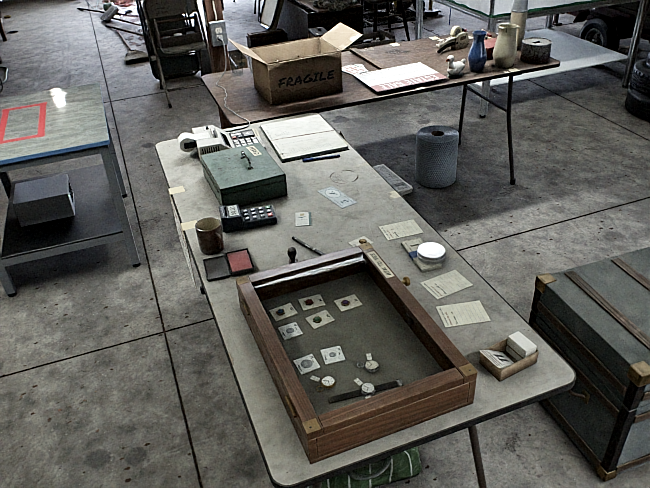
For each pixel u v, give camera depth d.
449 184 3.701
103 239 3.011
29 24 7.568
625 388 1.798
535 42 3.288
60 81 5.681
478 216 3.407
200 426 2.290
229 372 2.512
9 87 5.615
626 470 2.026
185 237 2.040
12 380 2.529
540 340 1.544
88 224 3.087
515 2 3.341
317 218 2.077
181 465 2.151
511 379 1.442
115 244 3.345
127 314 2.848
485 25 6.548
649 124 4.301
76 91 3.311
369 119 4.596
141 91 5.344
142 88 5.406
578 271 2.135
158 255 3.238
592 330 1.898
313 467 1.269
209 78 3.316
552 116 4.489
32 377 2.539
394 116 4.621
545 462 2.091
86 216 3.154
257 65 2.999
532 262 3.033
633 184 3.619
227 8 7.727
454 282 1.752
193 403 2.384
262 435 1.343
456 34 3.478
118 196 2.921
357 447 1.305
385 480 2.027
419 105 4.778
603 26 5.114
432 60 3.390
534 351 1.461
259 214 2.058
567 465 2.077
